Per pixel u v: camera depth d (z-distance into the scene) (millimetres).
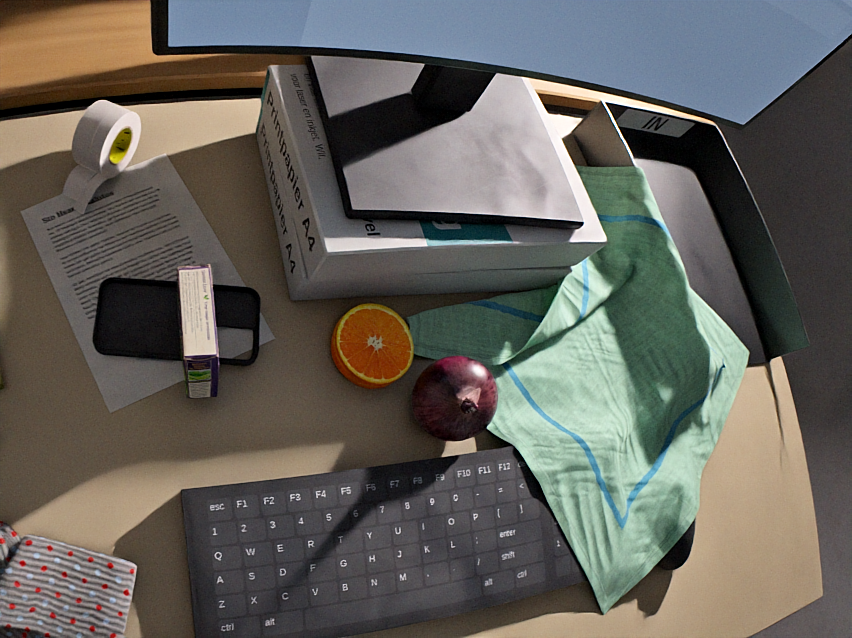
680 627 368
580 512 387
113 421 448
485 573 385
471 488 397
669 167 494
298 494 403
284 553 396
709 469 404
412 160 375
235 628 388
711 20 187
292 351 456
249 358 451
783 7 153
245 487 406
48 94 553
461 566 387
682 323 392
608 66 249
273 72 416
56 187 509
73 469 439
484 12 232
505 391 436
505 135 380
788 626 662
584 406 425
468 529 392
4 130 532
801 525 375
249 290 462
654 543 376
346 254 371
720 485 398
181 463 437
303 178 389
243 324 459
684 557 361
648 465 408
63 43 564
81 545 424
